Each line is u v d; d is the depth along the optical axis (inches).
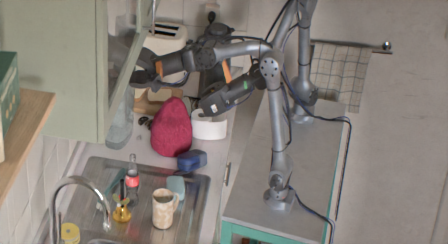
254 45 97.06
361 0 124.27
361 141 135.14
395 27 124.49
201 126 117.90
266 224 101.28
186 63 102.43
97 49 76.35
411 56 125.76
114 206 107.20
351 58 126.23
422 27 123.17
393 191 137.48
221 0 131.55
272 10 129.68
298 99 118.58
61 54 77.91
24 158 67.74
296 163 111.51
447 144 130.47
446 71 125.08
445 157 131.60
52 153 103.33
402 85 128.37
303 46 113.80
